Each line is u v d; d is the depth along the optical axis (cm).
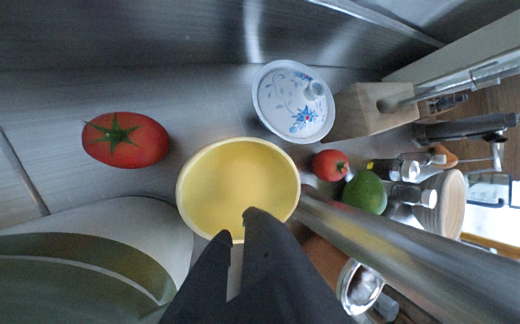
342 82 24.6
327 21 13.1
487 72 8.2
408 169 20.7
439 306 5.3
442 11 18.8
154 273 5.9
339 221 11.3
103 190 11.4
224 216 14.4
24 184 9.4
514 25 14.6
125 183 12.1
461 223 34.2
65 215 6.5
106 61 10.8
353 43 17.9
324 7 11.4
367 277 14.5
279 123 11.4
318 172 18.1
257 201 16.7
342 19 13.2
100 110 11.3
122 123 8.9
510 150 63.5
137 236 6.8
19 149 9.3
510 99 58.8
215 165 14.9
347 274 11.5
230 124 16.3
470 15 21.2
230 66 16.2
